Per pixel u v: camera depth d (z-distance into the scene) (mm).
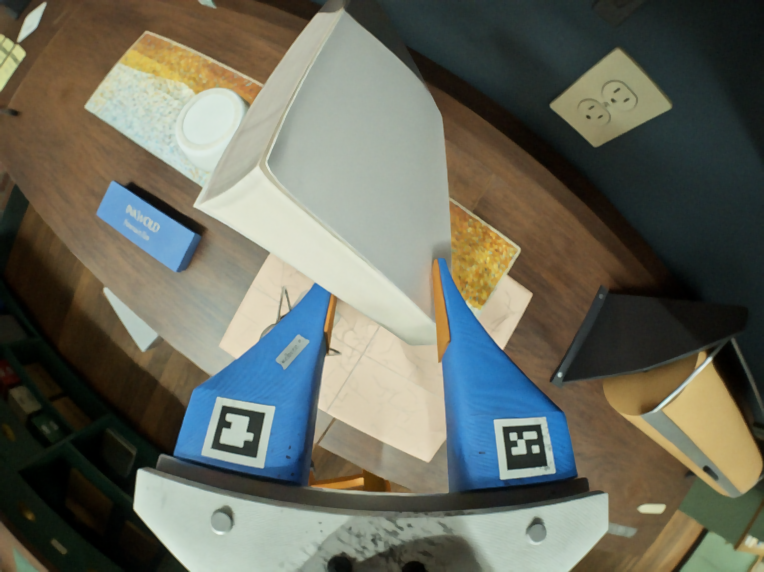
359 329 403
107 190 343
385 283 107
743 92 104
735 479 280
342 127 94
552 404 90
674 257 324
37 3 317
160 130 375
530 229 423
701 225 243
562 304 429
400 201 125
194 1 337
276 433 79
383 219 108
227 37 382
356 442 404
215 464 70
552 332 428
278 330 105
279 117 71
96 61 356
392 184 121
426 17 260
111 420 1095
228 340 389
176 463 73
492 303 418
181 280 382
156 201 377
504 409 88
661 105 175
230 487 71
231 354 389
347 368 402
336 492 75
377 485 475
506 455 78
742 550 614
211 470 74
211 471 74
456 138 393
